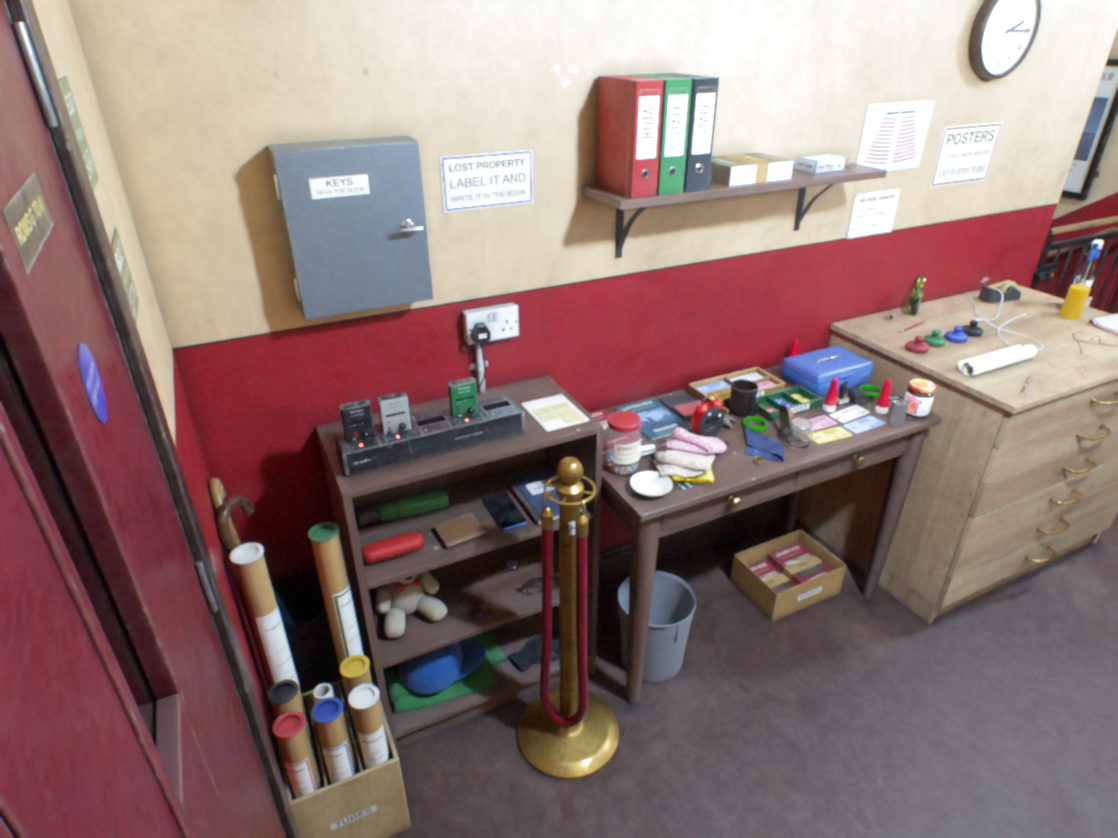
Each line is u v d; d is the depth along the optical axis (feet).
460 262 5.841
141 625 2.192
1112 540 9.276
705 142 5.662
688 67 5.992
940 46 7.151
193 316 5.096
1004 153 8.325
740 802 6.166
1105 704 7.054
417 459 5.451
